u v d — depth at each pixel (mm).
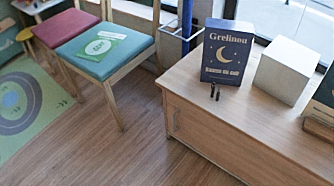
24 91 1501
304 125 669
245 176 913
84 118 1316
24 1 1658
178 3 1047
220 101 771
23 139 1194
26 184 992
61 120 1305
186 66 909
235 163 900
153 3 1003
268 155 717
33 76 1625
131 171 1077
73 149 1160
